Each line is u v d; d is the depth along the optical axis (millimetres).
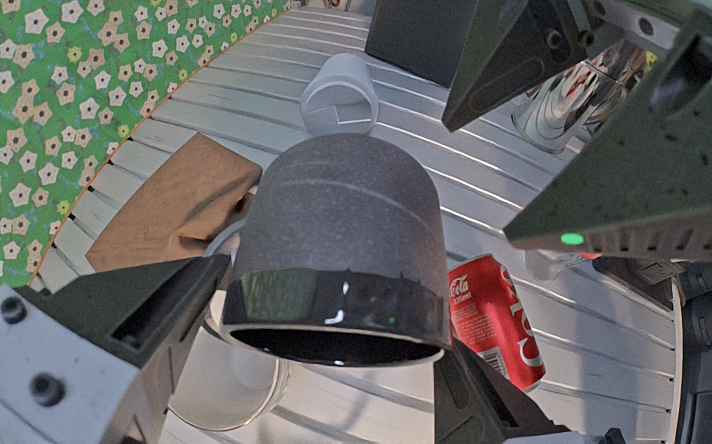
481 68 73
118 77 244
